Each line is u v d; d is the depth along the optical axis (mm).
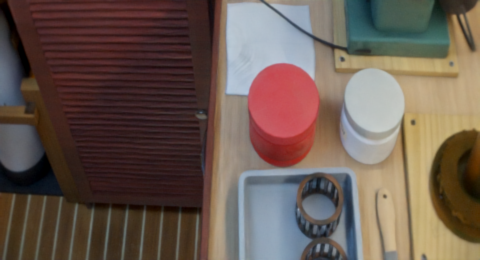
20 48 1938
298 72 1010
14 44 1662
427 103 1069
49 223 1971
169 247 1929
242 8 1162
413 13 1036
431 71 1083
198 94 1512
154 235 1947
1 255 1926
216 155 1039
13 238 1950
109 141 1675
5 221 1976
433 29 1073
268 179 996
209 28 1348
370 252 959
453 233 948
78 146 1711
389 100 978
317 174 964
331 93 1083
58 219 1976
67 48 1413
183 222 1963
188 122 1604
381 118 965
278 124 971
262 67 1106
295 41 1128
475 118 1036
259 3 1166
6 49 1644
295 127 968
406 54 1087
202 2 1293
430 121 1036
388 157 1027
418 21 1049
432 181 972
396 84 991
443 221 955
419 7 1025
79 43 1408
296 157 1012
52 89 1522
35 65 1458
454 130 1027
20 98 1772
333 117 1062
